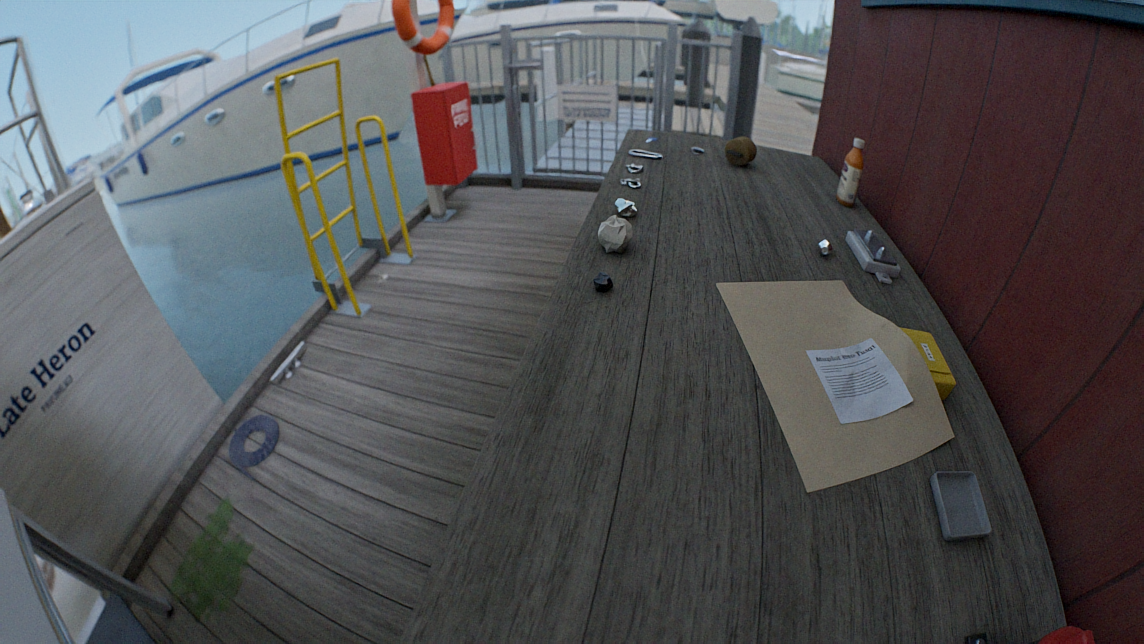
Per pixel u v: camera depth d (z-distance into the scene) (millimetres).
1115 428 132
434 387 1538
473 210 2747
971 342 393
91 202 671
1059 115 194
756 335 434
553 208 2715
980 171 365
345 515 1104
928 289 517
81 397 688
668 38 2047
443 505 1159
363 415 1425
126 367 881
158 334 1022
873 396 347
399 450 1312
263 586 864
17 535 236
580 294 499
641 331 446
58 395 598
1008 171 305
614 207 688
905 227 597
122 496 809
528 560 261
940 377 326
